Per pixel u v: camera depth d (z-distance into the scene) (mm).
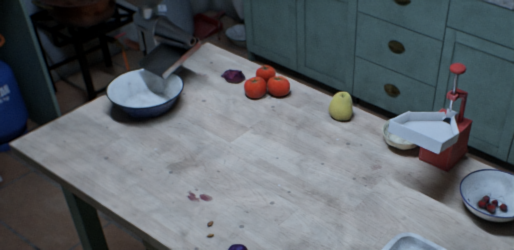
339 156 1825
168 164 1769
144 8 1946
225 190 1696
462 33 2836
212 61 2199
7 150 3135
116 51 3885
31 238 2703
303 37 3450
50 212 2825
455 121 1752
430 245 1541
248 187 1709
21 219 2786
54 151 1794
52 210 2835
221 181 1723
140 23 1996
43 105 3141
